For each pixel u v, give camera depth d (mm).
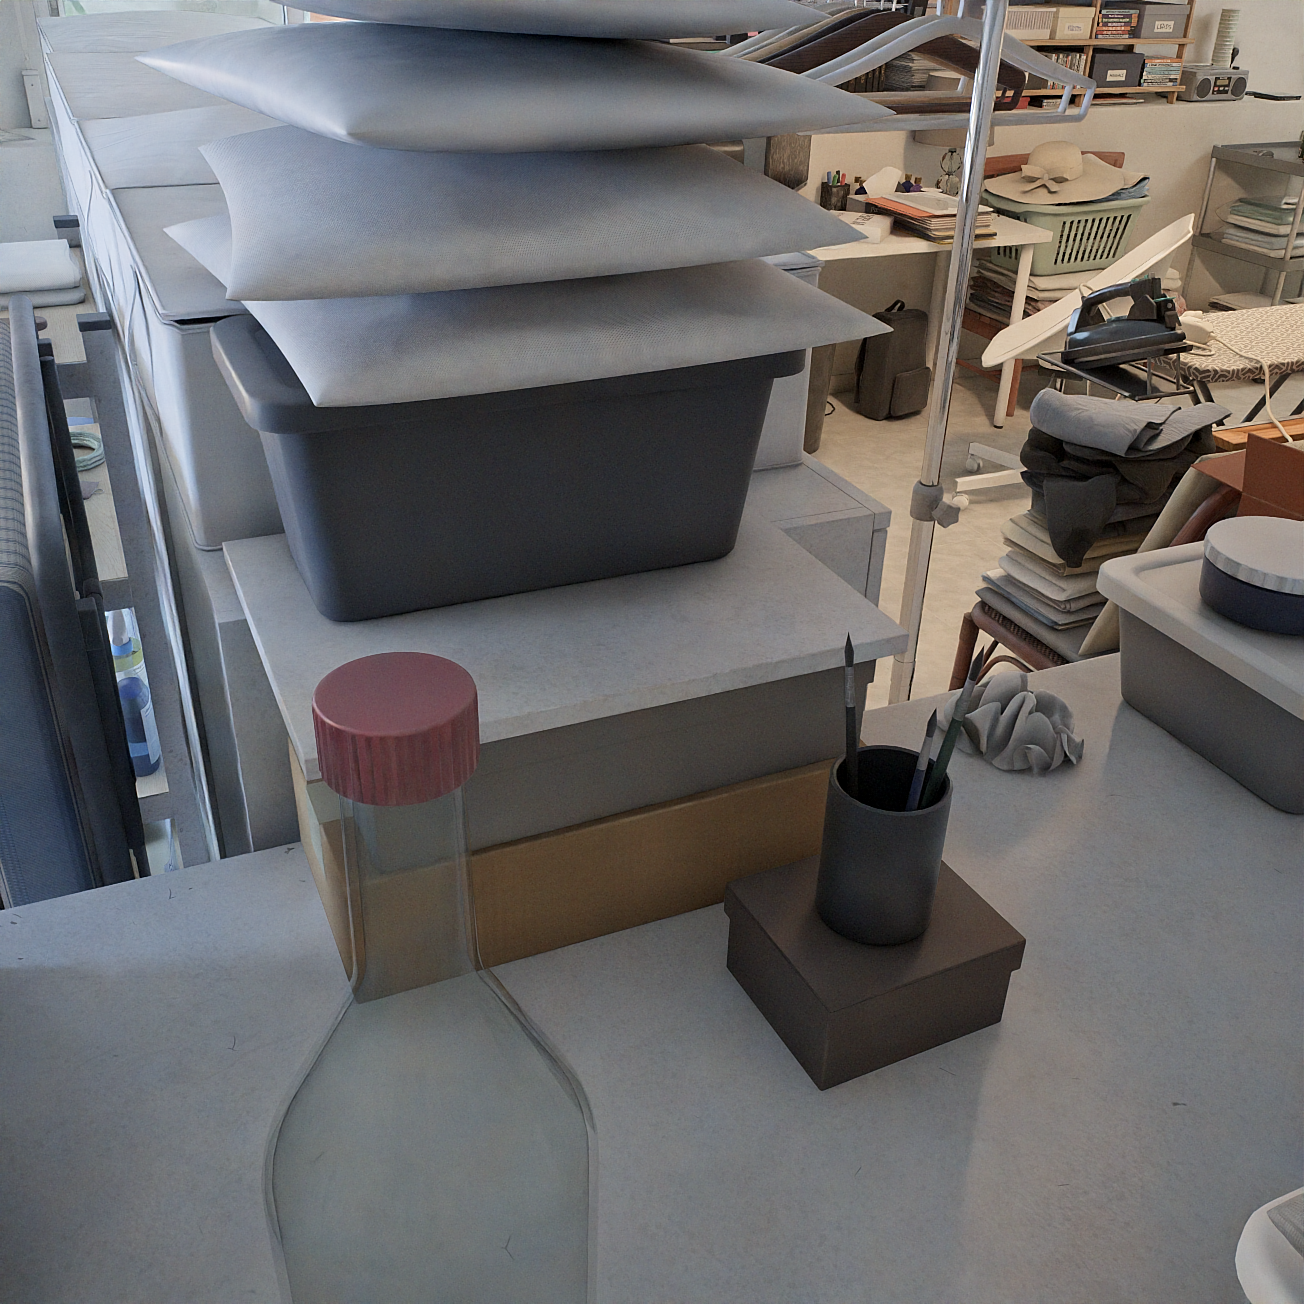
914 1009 825
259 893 971
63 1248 713
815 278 1144
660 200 758
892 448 4738
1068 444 2485
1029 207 4694
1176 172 5467
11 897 1064
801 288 858
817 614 934
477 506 887
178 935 930
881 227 4326
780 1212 745
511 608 929
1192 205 5584
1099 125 5201
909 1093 822
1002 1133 797
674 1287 702
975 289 5123
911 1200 754
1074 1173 773
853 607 945
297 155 843
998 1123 804
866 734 1182
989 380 5469
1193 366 2817
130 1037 846
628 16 709
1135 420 2405
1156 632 1163
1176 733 1181
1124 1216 748
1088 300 2913
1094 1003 895
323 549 861
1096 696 1251
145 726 2011
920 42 1382
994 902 985
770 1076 831
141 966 902
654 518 955
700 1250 722
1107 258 4948
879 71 4855
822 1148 784
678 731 890
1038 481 2619
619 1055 843
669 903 952
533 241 725
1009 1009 888
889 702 1748
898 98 1613
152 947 918
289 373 837
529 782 855
